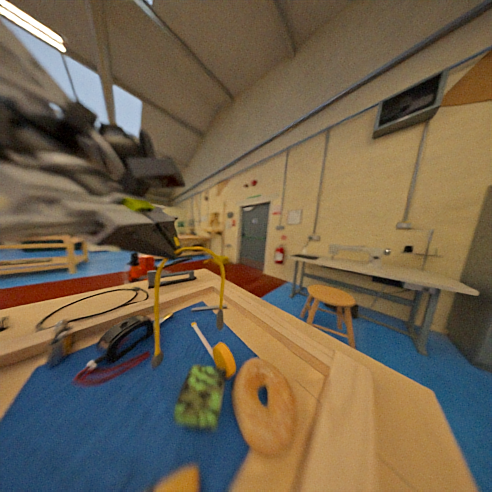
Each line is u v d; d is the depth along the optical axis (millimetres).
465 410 602
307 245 1893
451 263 1051
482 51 900
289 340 237
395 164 1251
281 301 1500
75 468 113
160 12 1848
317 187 1768
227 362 179
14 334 248
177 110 3440
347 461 111
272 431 128
